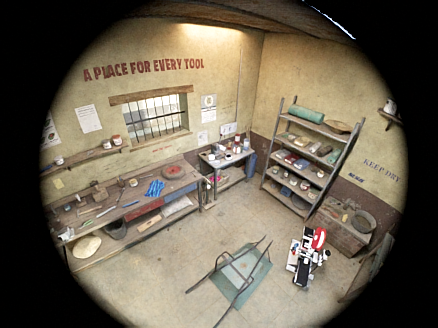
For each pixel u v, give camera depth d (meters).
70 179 1.773
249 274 1.898
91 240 2.009
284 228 2.733
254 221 2.827
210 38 2.022
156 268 2.117
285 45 2.320
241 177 3.459
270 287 1.992
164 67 1.873
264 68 2.773
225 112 2.883
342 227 2.199
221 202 3.139
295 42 2.187
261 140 3.474
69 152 1.638
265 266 2.084
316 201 2.485
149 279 1.991
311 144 2.552
